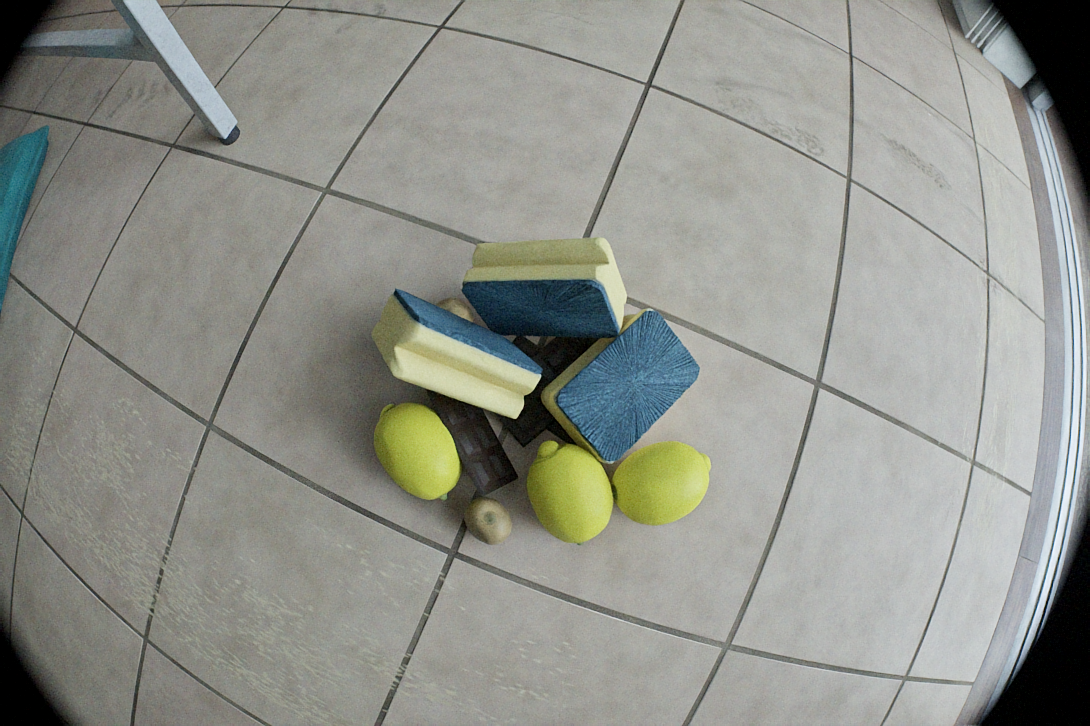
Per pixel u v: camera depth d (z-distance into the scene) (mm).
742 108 608
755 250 558
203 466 499
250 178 581
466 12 646
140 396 516
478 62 620
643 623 469
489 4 651
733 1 667
